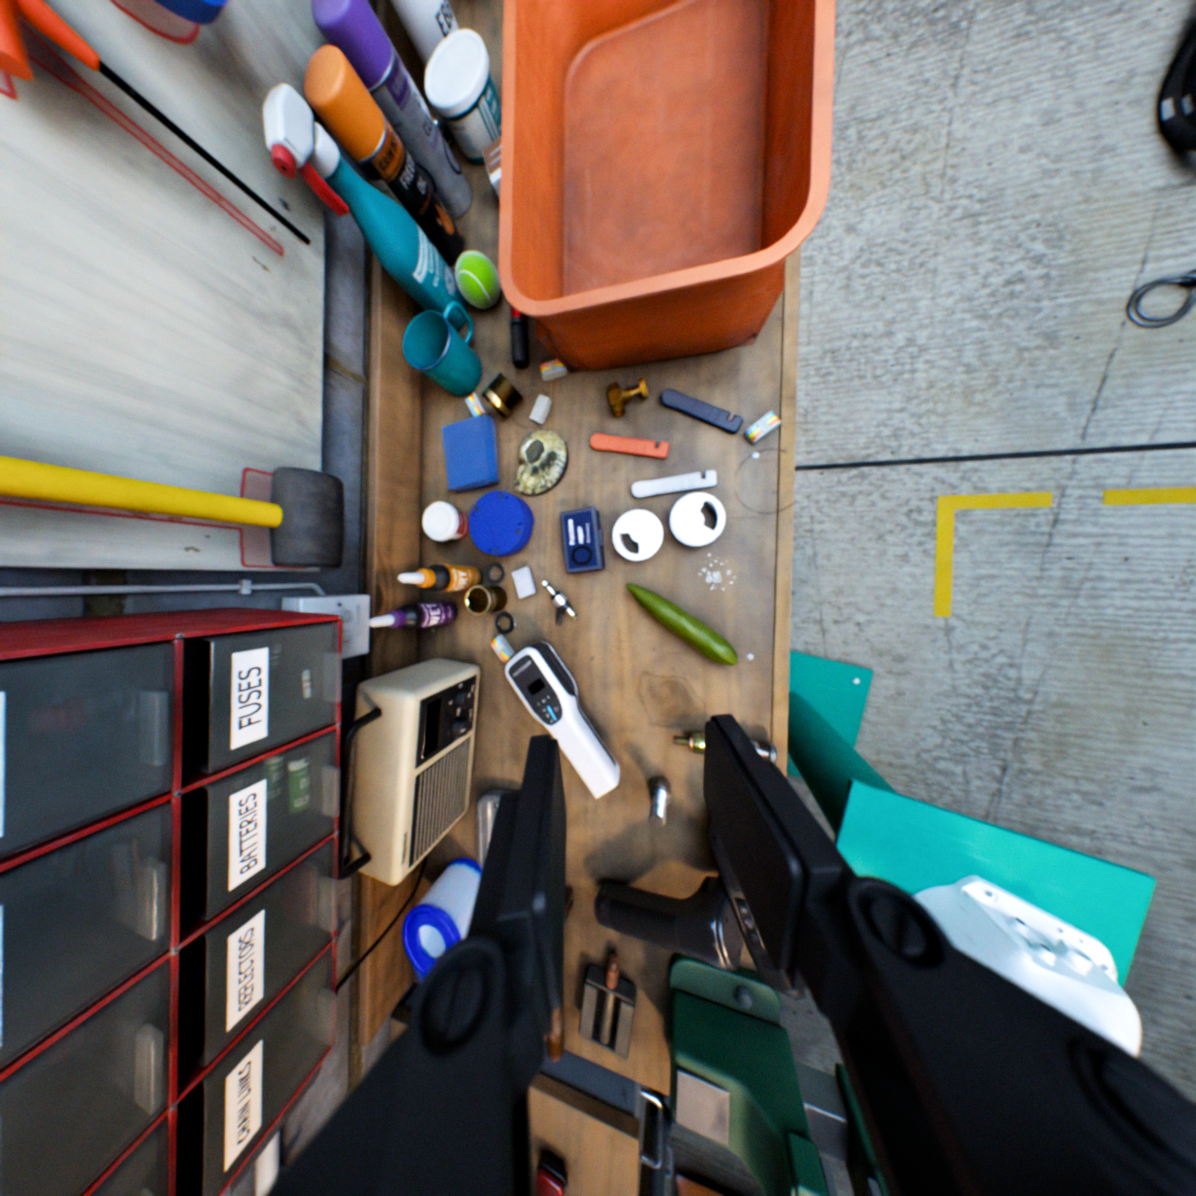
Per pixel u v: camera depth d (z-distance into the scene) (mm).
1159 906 947
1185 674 932
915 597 1104
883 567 1129
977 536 1059
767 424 400
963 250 1068
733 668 424
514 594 511
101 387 243
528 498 504
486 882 59
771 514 411
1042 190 1015
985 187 1053
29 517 218
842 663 1151
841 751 785
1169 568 941
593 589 476
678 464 443
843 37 1159
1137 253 958
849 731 1146
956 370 1073
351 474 463
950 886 449
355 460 468
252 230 324
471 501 532
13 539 213
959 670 1072
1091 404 985
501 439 517
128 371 255
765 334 413
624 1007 439
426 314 463
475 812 531
